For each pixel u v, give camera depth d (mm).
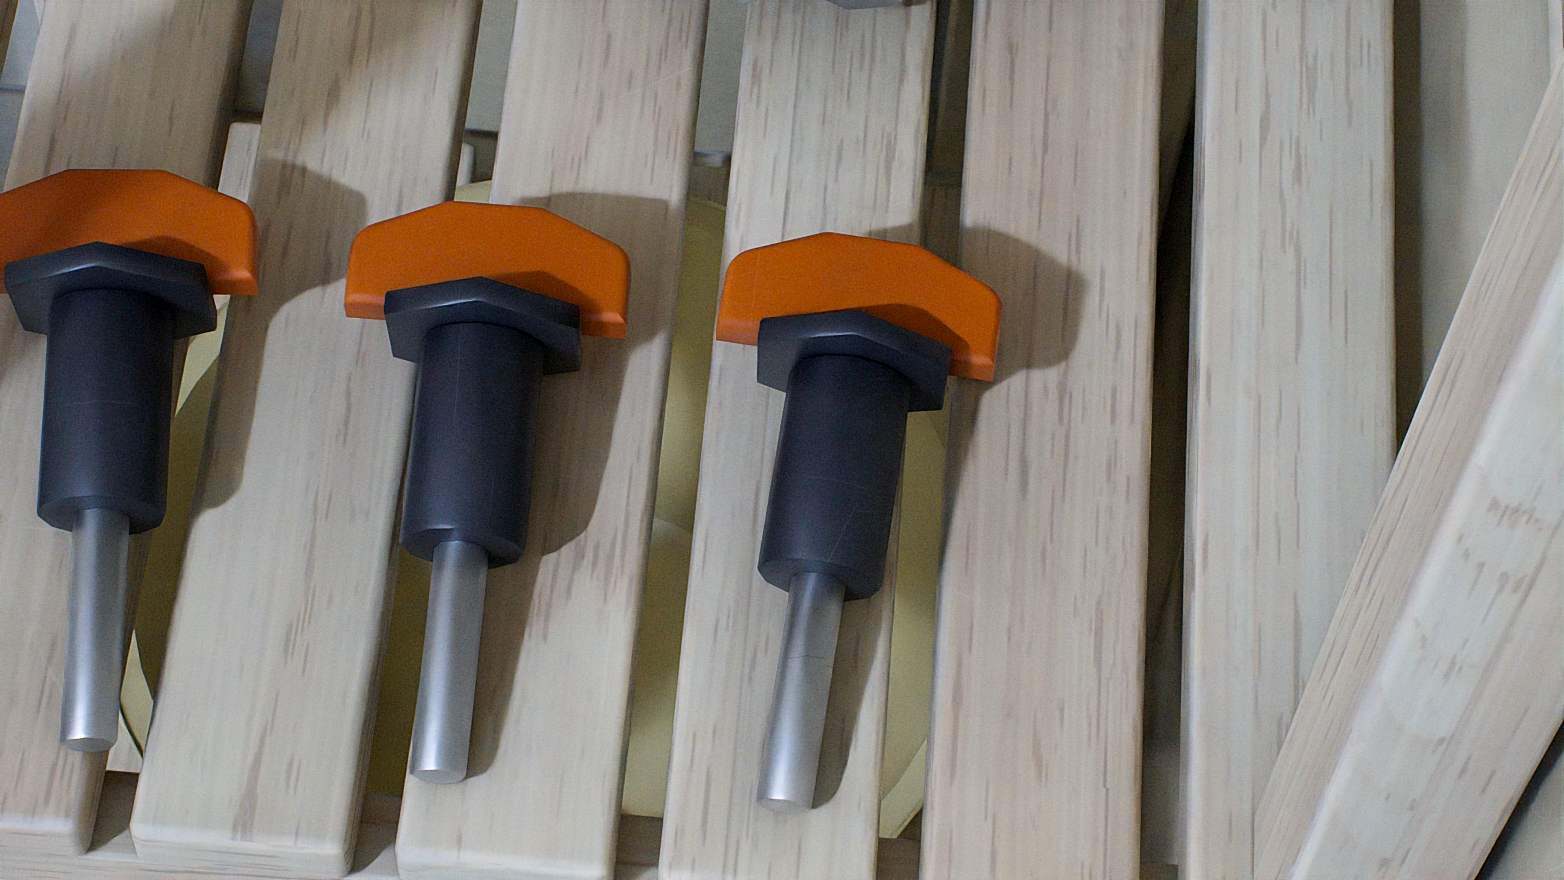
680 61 556
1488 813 435
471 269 512
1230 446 525
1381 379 532
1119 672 505
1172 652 848
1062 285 538
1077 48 560
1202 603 511
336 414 521
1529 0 488
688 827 490
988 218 543
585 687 500
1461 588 384
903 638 818
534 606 507
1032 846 491
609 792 493
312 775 492
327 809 489
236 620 504
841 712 500
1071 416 526
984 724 500
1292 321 536
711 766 495
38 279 501
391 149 545
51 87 548
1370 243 544
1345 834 444
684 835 490
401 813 491
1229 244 543
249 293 516
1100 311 536
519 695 499
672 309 534
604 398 524
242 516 512
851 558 493
